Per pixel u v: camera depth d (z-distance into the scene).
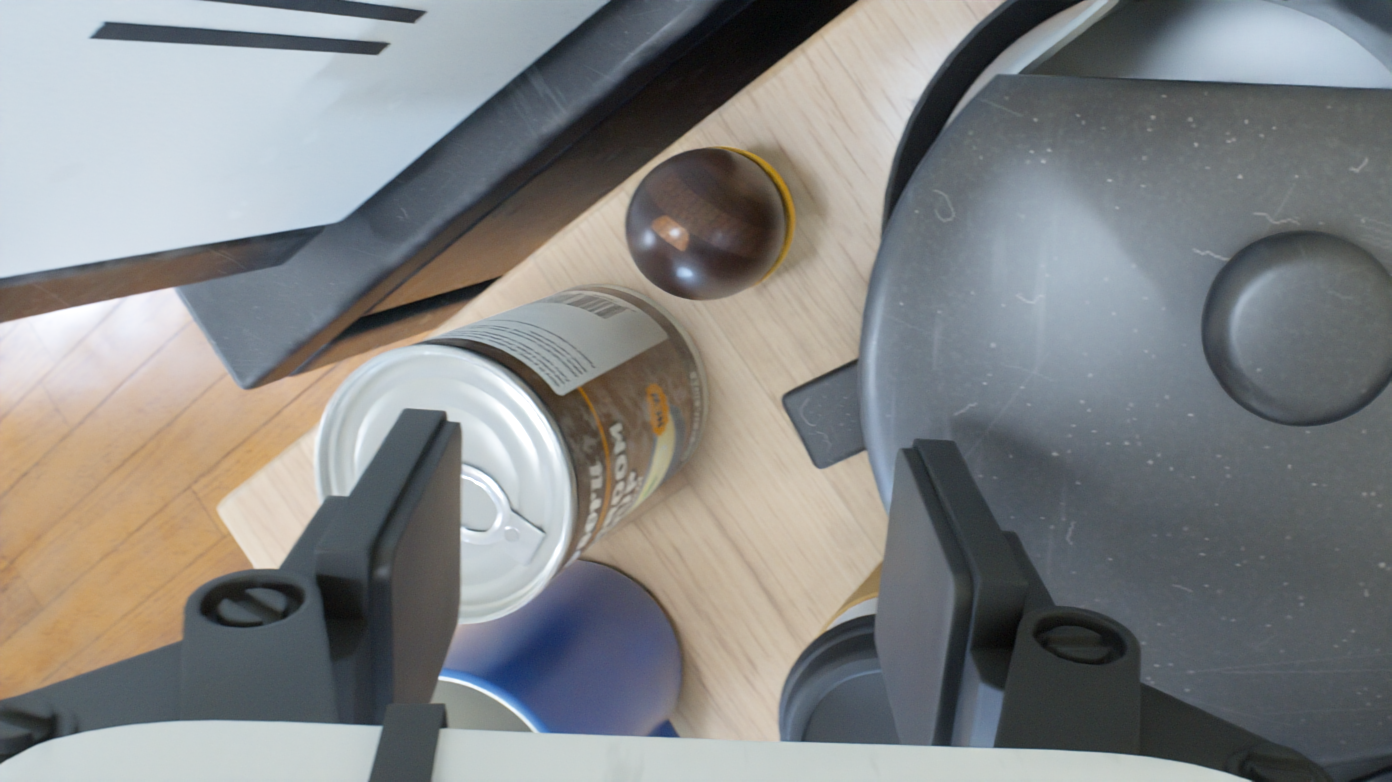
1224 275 0.141
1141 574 0.165
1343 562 0.158
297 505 0.445
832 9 0.525
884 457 0.176
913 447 0.156
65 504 1.584
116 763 0.073
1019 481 0.168
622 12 0.407
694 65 0.460
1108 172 0.160
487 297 0.413
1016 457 0.168
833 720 0.291
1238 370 0.140
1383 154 0.152
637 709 0.369
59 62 0.218
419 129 0.388
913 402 0.172
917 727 0.132
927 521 0.135
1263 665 0.164
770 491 0.398
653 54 0.409
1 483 1.609
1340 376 0.137
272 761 0.075
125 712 0.096
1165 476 0.162
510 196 0.464
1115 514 0.164
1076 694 0.105
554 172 0.473
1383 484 0.155
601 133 0.464
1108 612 0.168
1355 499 0.156
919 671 0.133
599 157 0.500
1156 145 0.158
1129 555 0.165
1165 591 0.165
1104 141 0.160
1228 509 0.160
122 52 0.230
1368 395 0.137
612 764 0.079
